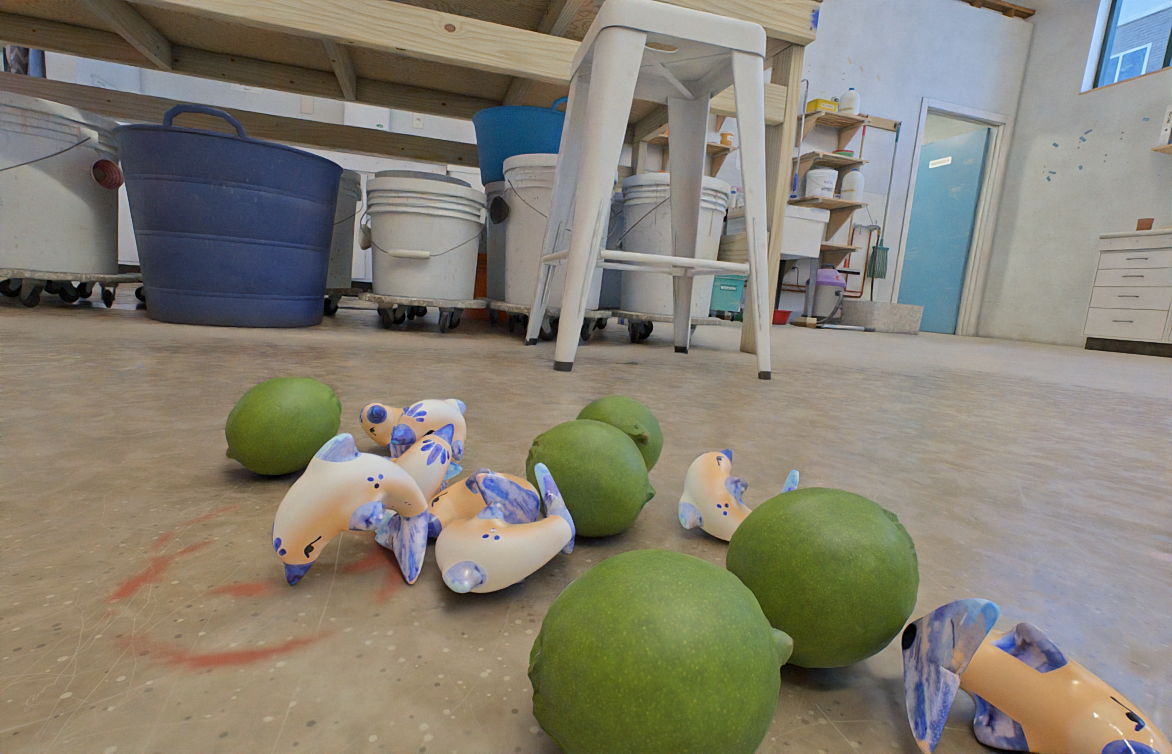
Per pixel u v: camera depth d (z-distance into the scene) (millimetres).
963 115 5201
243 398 342
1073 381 1470
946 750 172
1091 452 615
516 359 1032
